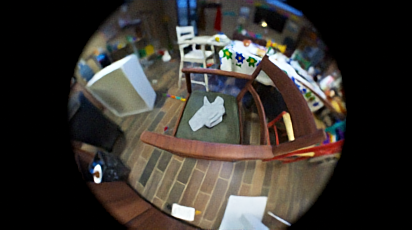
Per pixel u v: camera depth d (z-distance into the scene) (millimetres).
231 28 1744
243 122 1044
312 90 362
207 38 912
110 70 466
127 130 902
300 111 171
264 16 1056
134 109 1021
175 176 673
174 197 548
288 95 238
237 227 353
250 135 941
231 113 559
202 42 691
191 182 652
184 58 943
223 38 647
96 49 618
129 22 901
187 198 556
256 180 644
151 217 285
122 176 509
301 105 171
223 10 1334
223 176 692
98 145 495
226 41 681
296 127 175
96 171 273
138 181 577
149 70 1879
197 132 474
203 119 496
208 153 240
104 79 487
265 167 715
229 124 511
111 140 692
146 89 985
